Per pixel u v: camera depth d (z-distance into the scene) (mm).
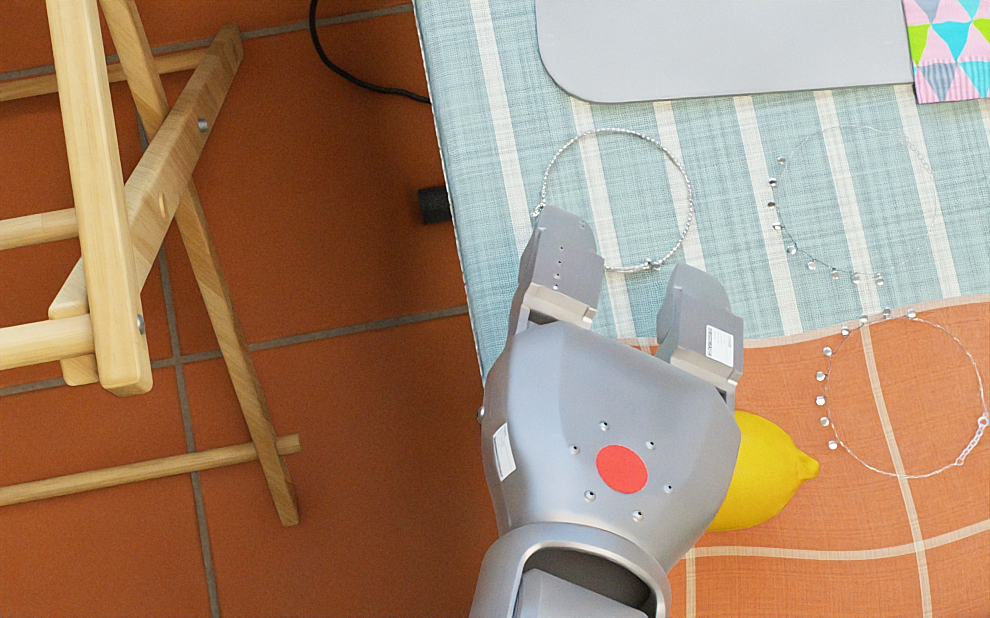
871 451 688
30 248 1605
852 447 688
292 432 1575
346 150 1625
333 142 1627
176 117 1080
